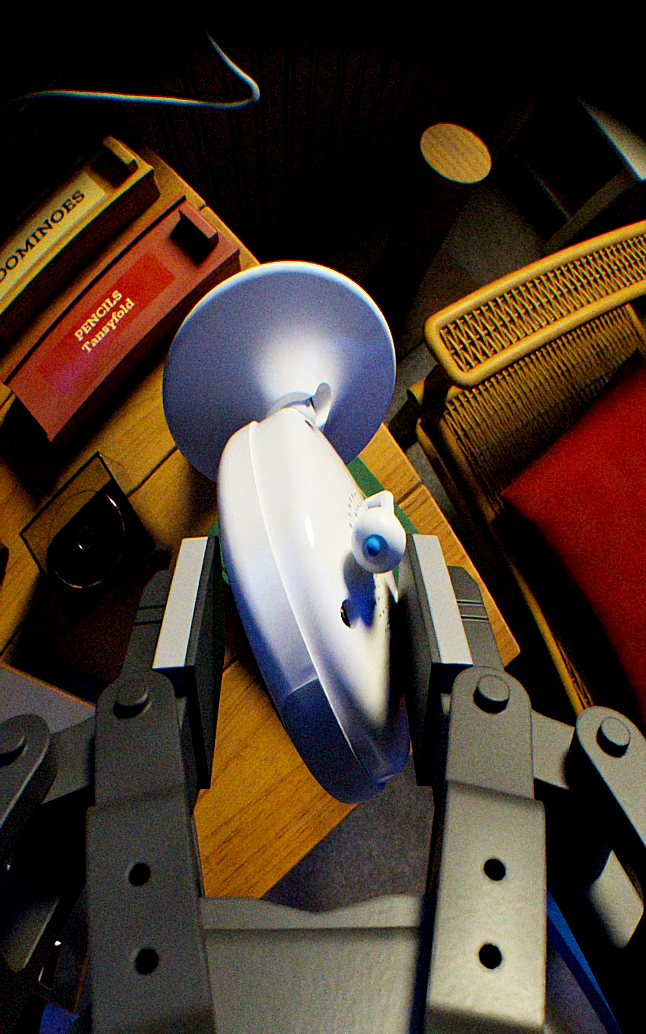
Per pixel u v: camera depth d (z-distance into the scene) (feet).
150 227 1.186
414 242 2.516
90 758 0.306
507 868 0.227
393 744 0.398
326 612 0.345
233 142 1.634
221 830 1.860
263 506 0.360
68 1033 0.227
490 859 0.229
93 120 1.018
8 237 1.142
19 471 1.510
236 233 2.413
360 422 0.580
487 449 2.460
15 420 1.459
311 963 0.233
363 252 3.114
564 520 2.281
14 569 1.601
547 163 2.455
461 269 3.138
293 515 0.347
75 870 0.328
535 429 2.446
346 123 1.882
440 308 3.247
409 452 3.645
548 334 1.671
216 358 0.490
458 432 2.427
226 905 0.250
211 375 0.503
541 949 0.210
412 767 4.298
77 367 1.320
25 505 1.544
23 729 0.287
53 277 1.255
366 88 1.630
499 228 3.055
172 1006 0.204
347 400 0.546
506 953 0.210
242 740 1.782
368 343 0.507
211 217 1.287
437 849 0.264
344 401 0.544
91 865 0.232
